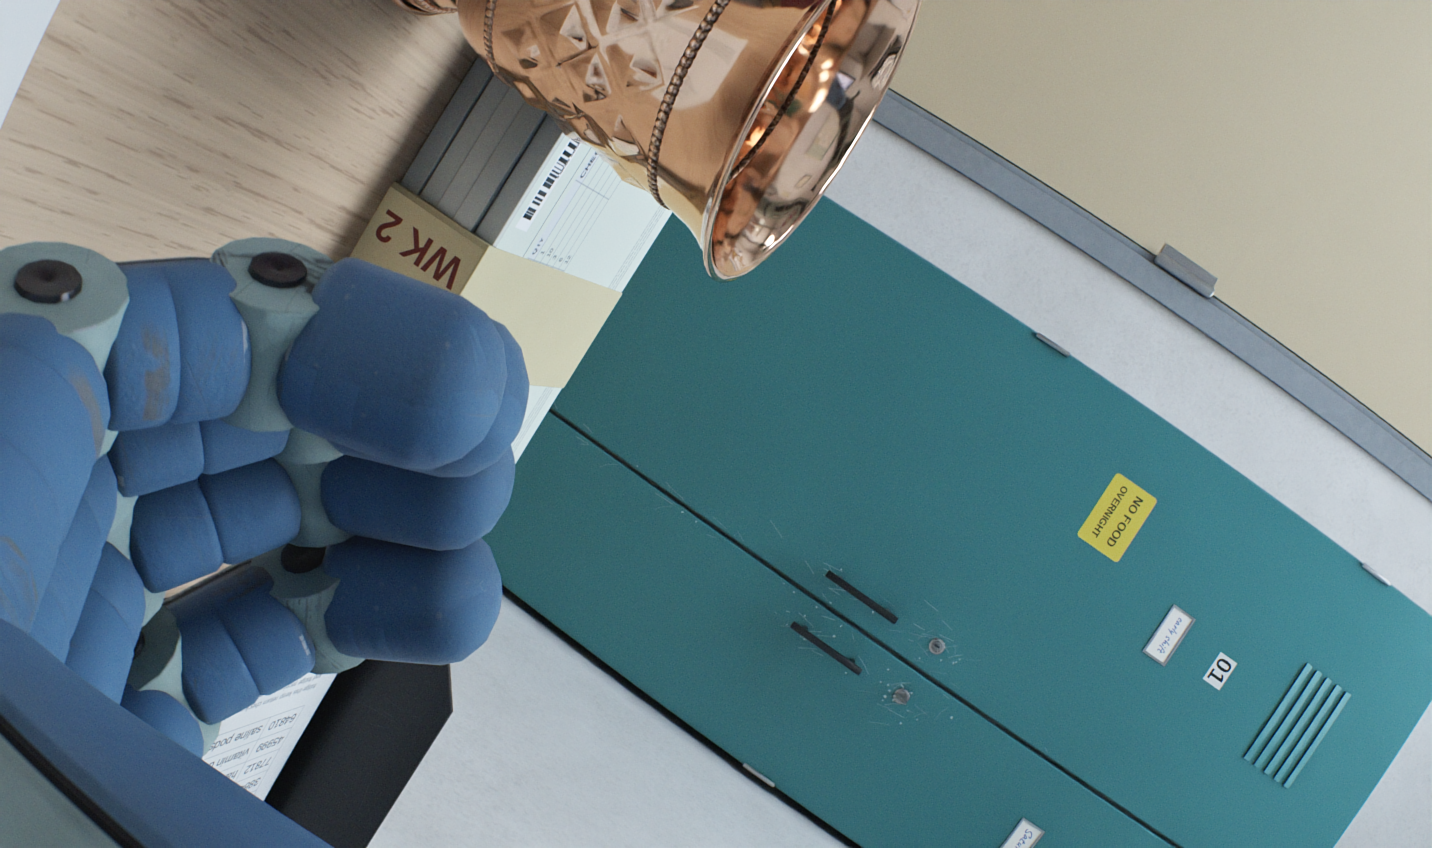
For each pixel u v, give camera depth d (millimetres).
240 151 258
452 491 103
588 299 412
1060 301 2091
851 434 1773
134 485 85
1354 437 1947
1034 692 1690
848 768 1739
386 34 280
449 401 78
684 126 225
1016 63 2134
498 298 345
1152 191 2066
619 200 382
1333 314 1980
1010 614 1706
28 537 53
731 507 1803
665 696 1805
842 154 290
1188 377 2033
